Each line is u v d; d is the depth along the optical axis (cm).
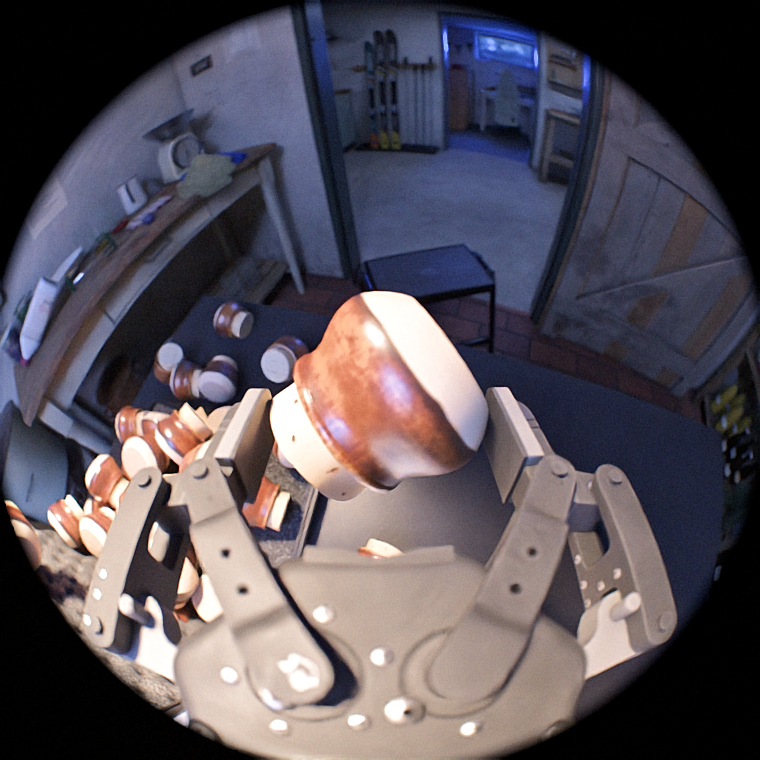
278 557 33.9
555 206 205.8
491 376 48.1
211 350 56.1
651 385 116.8
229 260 156.6
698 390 110.0
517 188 222.2
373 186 229.0
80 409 85.7
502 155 275.9
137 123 61.9
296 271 148.8
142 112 59.7
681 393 106.6
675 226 57.4
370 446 8.9
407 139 271.3
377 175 242.8
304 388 9.4
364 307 9.0
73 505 23.8
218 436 9.1
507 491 8.8
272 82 71.0
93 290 52.2
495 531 36.3
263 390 10.6
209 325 59.9
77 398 89.4
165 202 72.1
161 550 6.7
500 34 188.6
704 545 25.2
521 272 160.4
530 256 168.1
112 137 54.6
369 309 8.9
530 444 8.2
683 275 67.0
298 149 101.7
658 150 39.1
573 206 83.0
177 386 45.3
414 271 104.8
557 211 201.0
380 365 8.0
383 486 10.0
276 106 82.4
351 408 8.7
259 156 87.6
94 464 28.0
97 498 30.9
